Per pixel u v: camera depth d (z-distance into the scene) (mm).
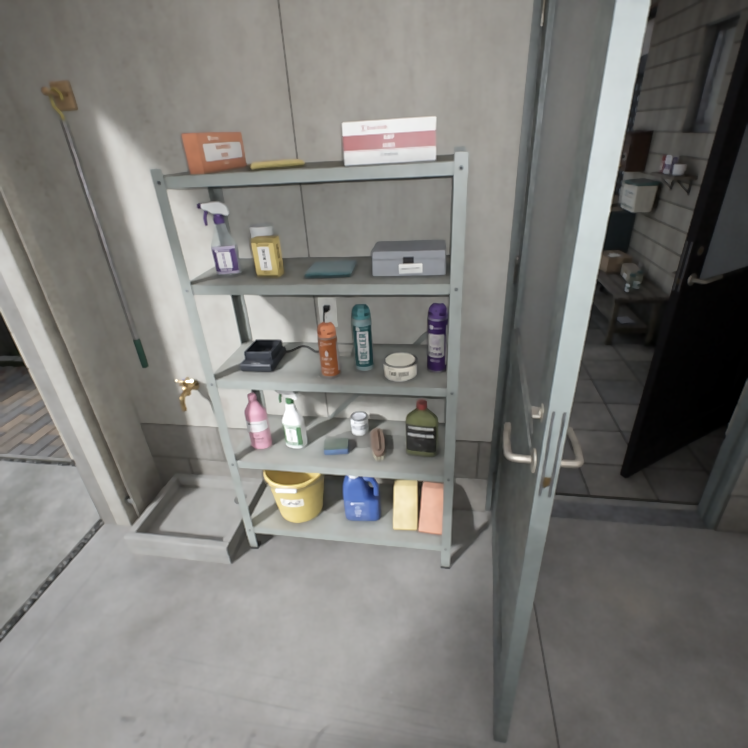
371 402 1859
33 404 3162
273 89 1361
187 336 1853
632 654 1462
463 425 1837
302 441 1728
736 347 2173
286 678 1459
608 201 568
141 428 2144
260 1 1260
